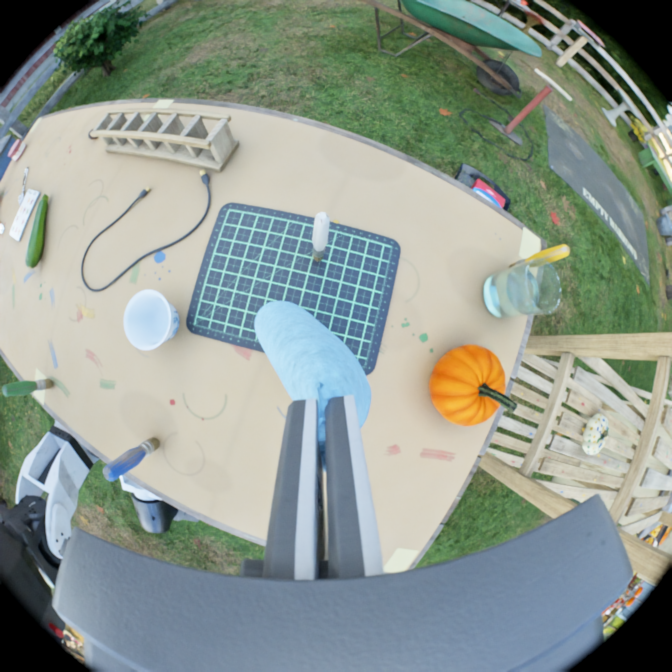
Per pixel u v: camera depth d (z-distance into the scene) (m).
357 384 0.152
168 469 0.420
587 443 0.469
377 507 0.443
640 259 1.382
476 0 1.256
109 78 1.078
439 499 0.451
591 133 1.391
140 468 0.415
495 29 0.784
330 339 0.189
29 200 0.381
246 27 1.172
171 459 0.421
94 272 0.415
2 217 0.376
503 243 0.467
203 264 0.428
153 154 0.410
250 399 0.433
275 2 1.192
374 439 0.445
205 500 0.423
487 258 0.464
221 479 0.427
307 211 0.443
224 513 0.425
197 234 0.431
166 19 1.114
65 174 0.404
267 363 0.436
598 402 0.837
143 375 0.421
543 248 0.477
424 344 0.452
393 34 1.250
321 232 0.308
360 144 0.452
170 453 0.421
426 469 0.450
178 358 0.426
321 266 0.441
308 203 0.444
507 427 0.797
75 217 0.410
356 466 0.060
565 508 0.334
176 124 0.362
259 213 0.436
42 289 0.401
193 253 0.430
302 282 0.439
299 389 0.124
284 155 0.442
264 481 0.432
